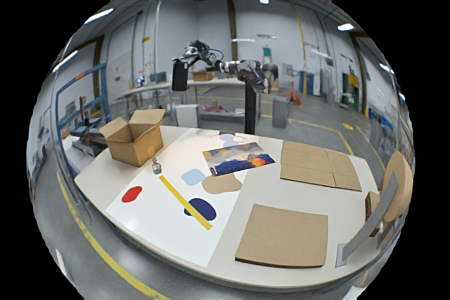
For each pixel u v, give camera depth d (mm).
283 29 5600
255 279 307
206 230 453
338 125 3352
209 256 378
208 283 863
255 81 719
